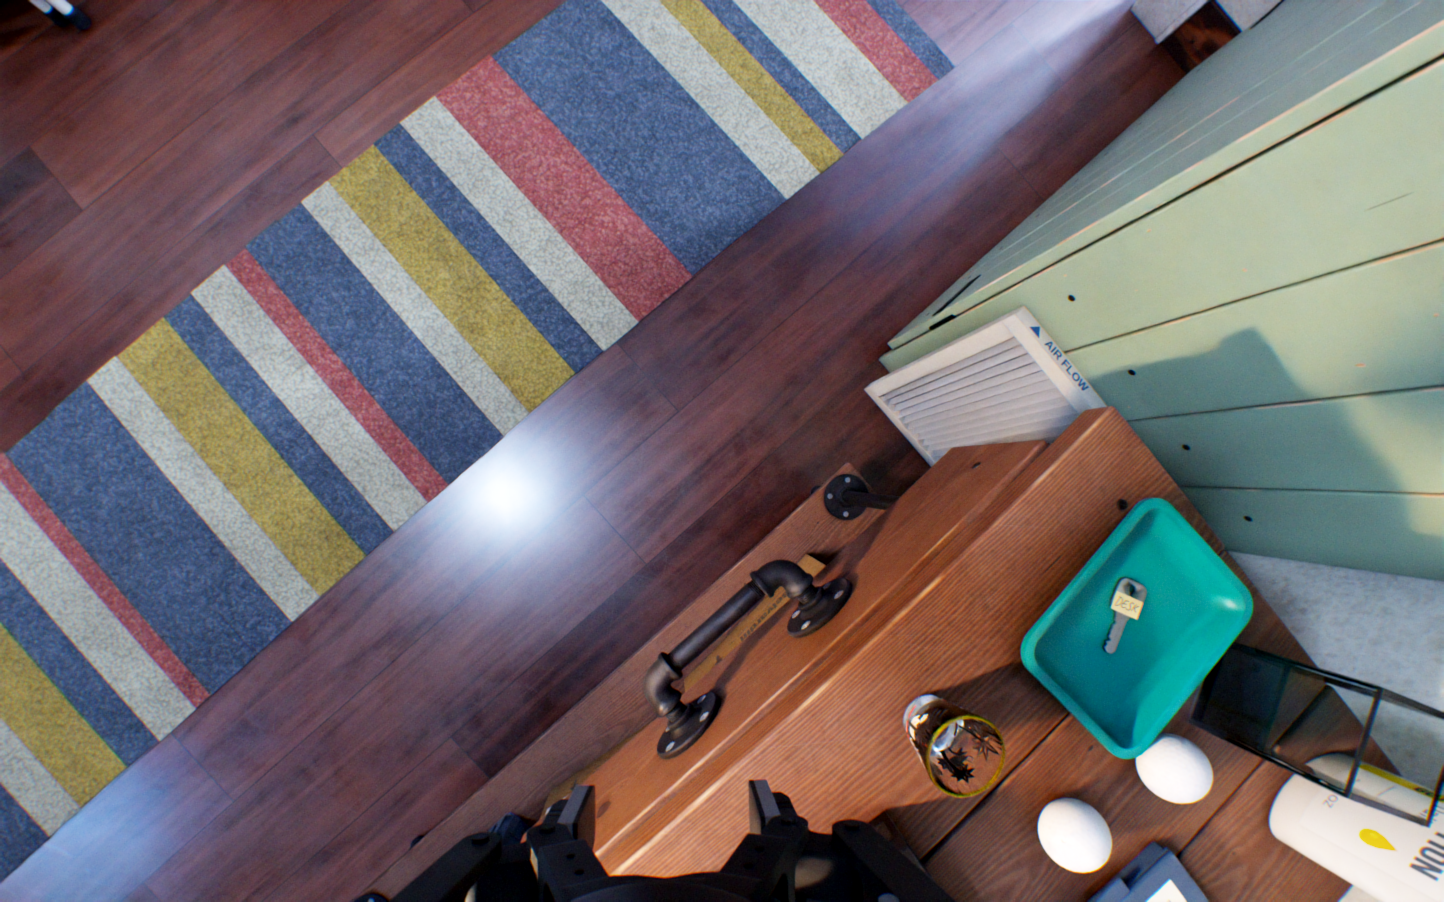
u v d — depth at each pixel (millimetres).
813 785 363
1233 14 1171
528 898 157
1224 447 624
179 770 1076
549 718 1141
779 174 1218
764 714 395
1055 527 382
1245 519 671
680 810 360
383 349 1138
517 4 1188
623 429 1175
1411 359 410
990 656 375
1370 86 327
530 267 1168
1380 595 547
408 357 1141
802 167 1223
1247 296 485
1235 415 582
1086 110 1290
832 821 363
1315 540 605
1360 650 521
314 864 1091
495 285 1161
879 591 413
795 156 1222
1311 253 419
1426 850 308
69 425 1079
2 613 1054
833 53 1239
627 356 1181
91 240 1098
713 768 377
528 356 1161
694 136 1206
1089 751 380
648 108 1200
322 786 1098
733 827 358
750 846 147
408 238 1149
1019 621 378
